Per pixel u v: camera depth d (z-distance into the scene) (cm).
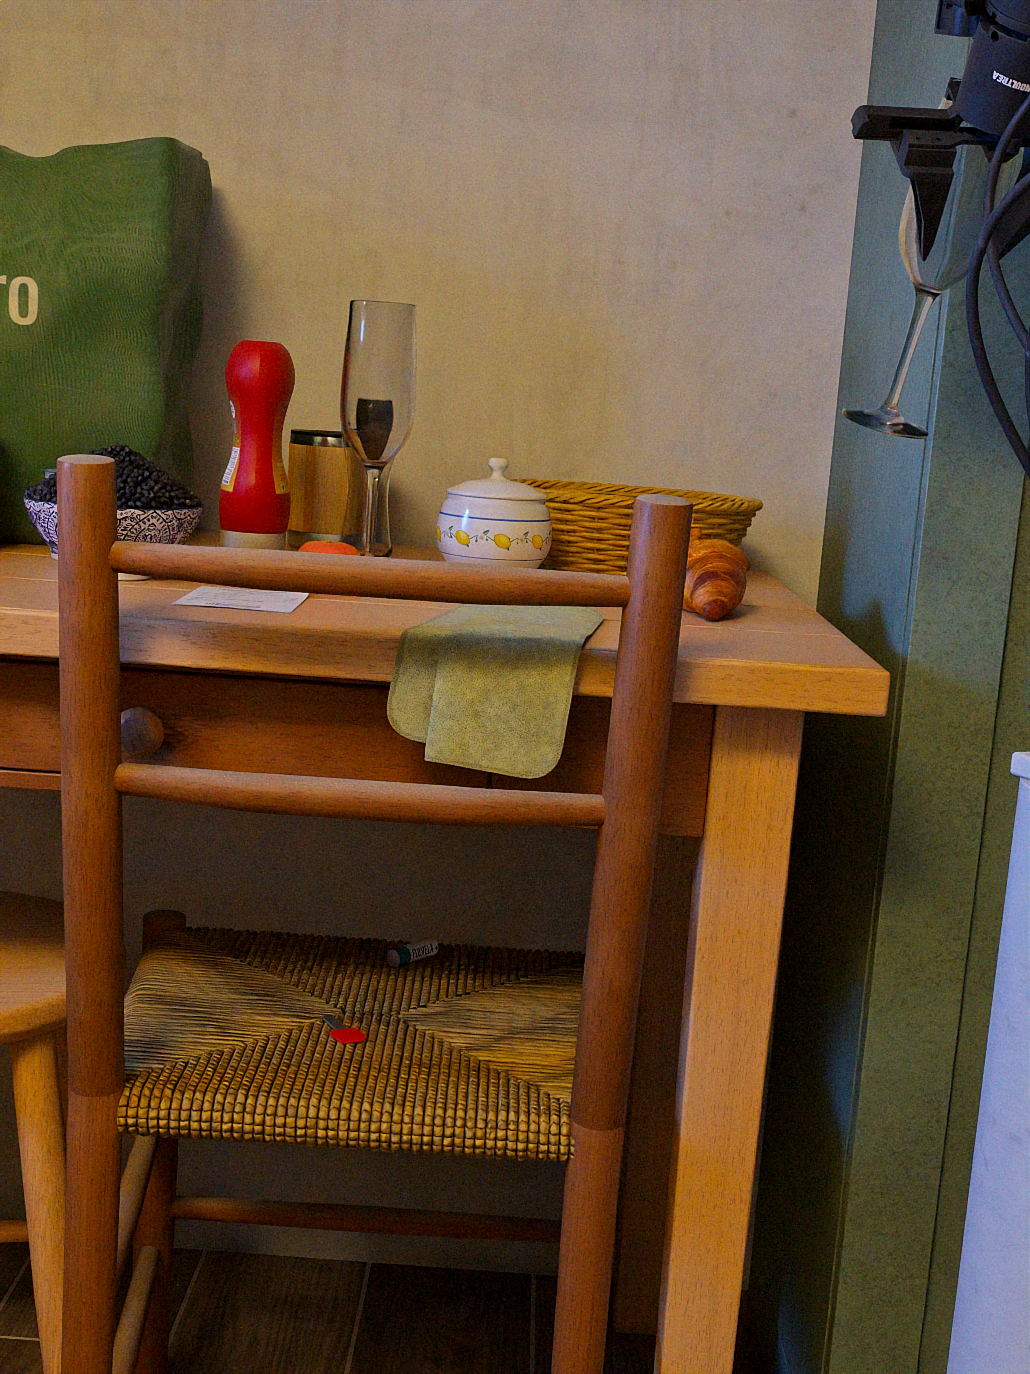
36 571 126.7
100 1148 111.2
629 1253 168.4
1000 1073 89.4
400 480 166.1
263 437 135.9
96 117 160.8
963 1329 92.5
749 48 158.7
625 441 165.4
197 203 154.5
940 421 122.9
